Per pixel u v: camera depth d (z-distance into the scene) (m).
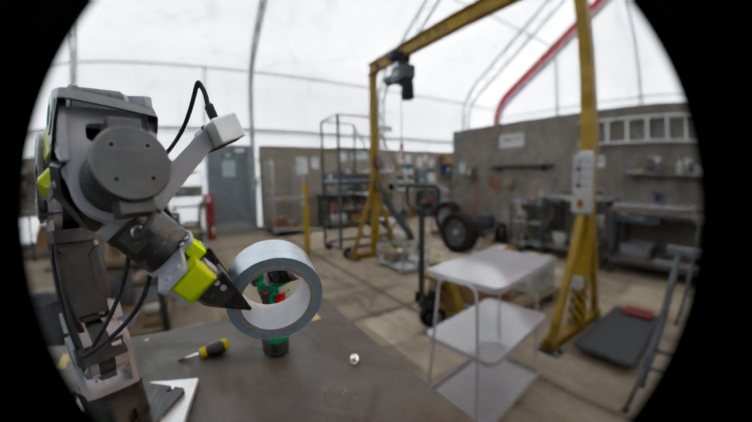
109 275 3.543
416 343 2.251
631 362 1.606
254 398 0.459
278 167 7.215
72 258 0.327
